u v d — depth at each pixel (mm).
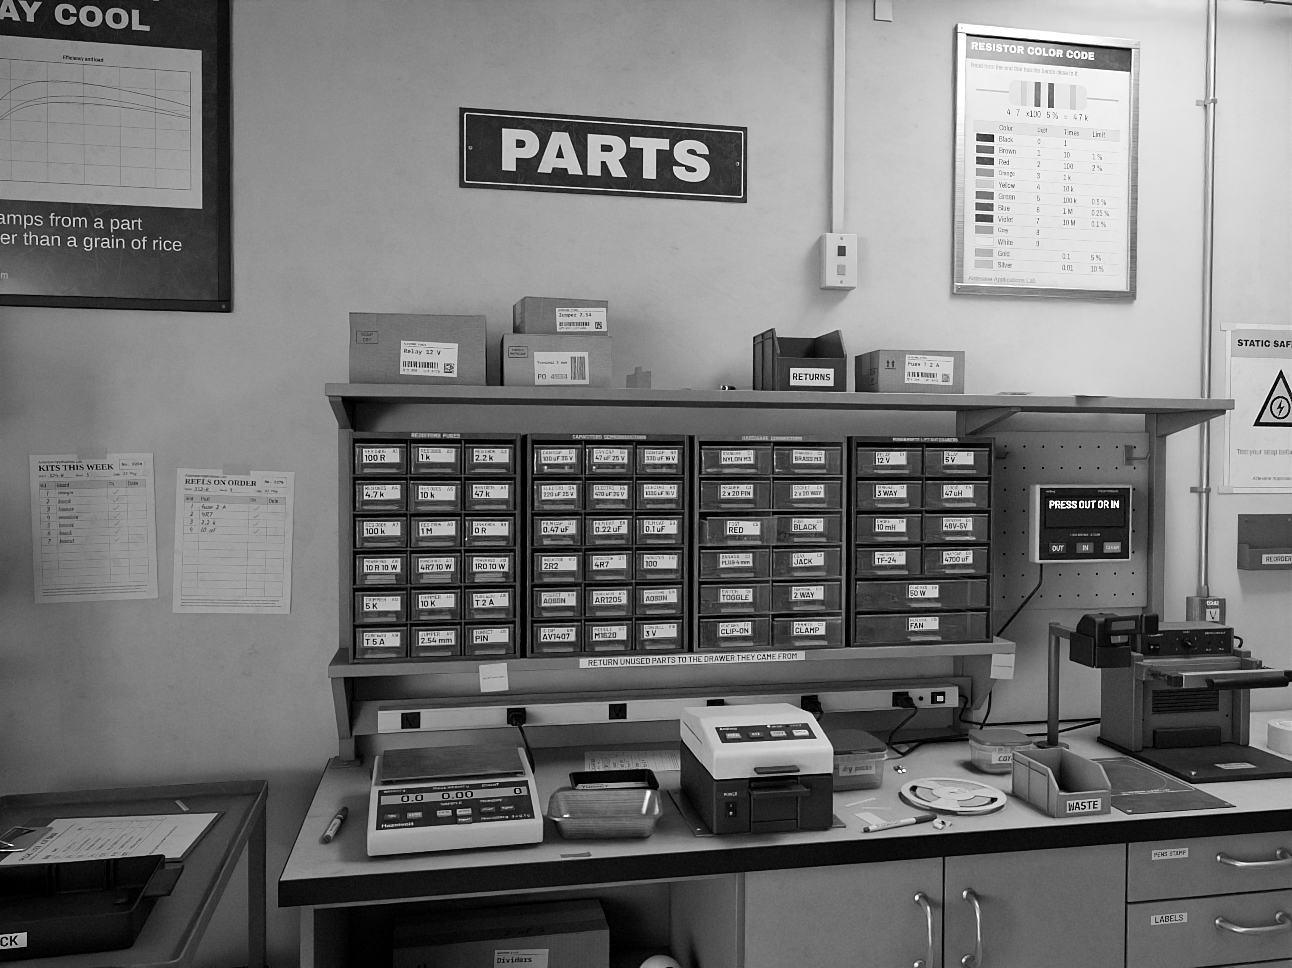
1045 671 2377
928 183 2295
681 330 2194
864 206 2267
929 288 2301
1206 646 2139
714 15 2193
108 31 1962
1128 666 1969
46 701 1970
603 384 1948
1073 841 1708
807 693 2123
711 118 2196
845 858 1631
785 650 2020
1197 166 2425
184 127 1991
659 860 1572
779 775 1654
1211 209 2410
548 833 1655
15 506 1952
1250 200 2454
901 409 2229
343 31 2048
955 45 2296
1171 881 1780
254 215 2023
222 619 2028
